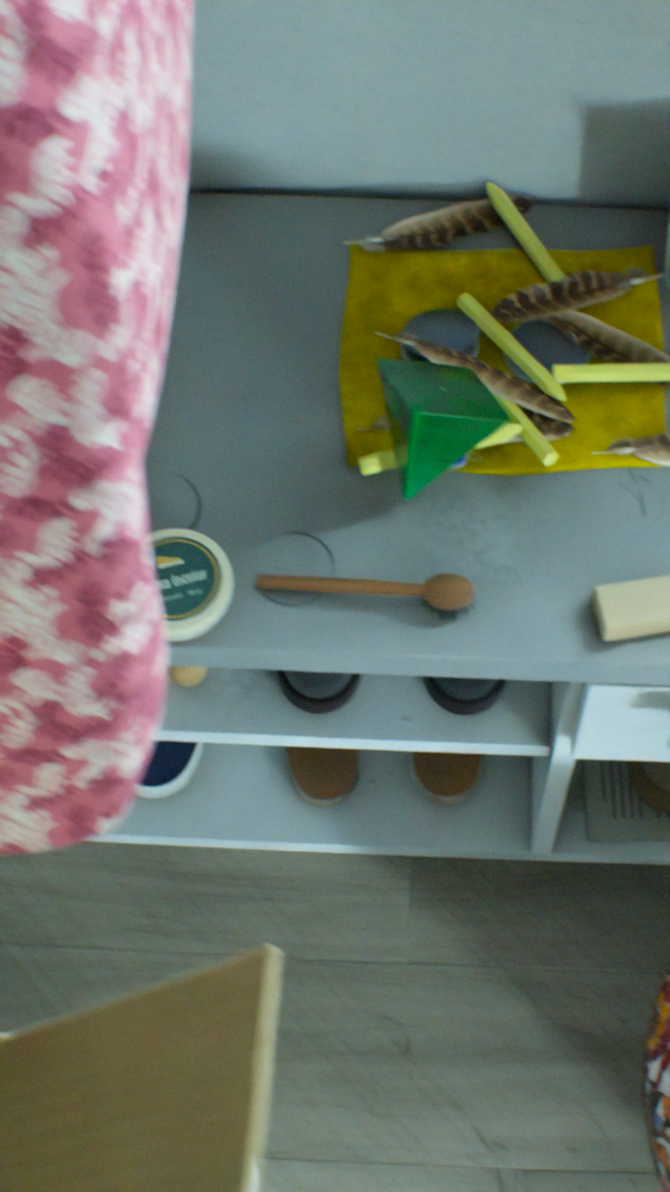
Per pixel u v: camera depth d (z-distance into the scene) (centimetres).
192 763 177.7
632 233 157.7
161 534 142.1
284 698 161.8
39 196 42.2
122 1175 48.5
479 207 158.6
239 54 147.2
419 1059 175.4
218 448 148.4
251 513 145.7
